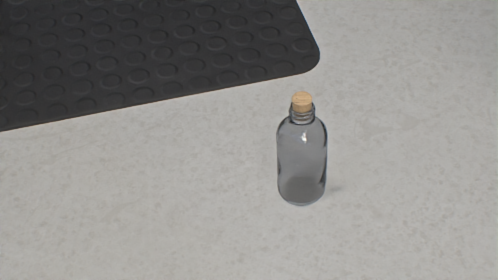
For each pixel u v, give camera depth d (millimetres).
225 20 852
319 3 871
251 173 711
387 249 650
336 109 761
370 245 654
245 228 671
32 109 773
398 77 787
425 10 855
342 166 712
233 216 680
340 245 655
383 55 810
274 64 802
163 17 860
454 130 736
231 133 745
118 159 730
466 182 694
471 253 644
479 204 677
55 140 749
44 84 797
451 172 702
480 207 675
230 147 734
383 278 632
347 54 813
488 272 631
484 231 658
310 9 865
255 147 732
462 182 694
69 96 783
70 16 869
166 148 736
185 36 837
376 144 728
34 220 686
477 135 731
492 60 798
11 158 736
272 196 693
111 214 687
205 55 815
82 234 674
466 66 793
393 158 716
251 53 814
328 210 680
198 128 752
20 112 771
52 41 841
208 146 736
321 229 667
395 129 740
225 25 846
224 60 809
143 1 881
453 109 754
